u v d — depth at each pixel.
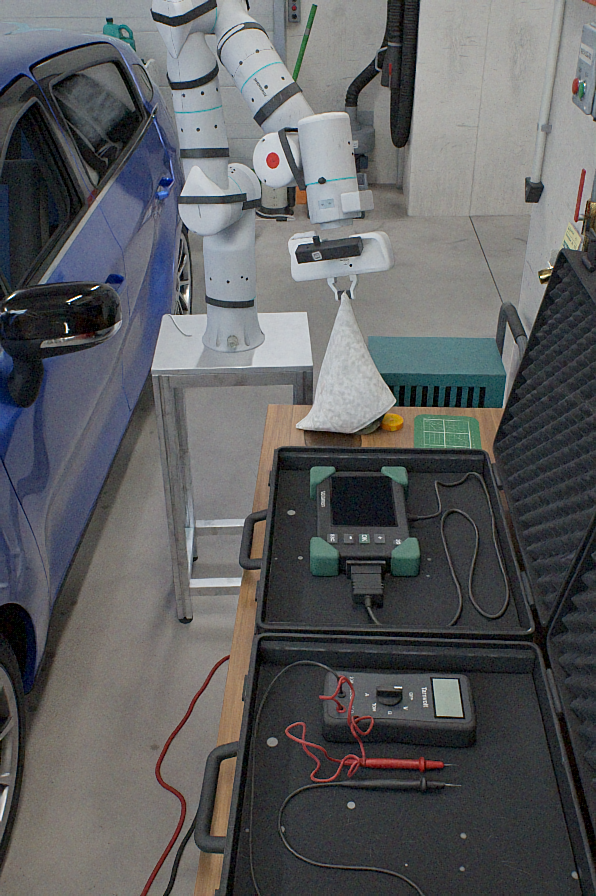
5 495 1.824
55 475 2.139
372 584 1.289
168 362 2.112
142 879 1.875
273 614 1.283
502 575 1.351
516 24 5.055
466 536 1.433
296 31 5.807
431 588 1.327
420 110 5.334
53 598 2.251
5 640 1.883
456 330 4.195
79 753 2.151
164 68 5.812
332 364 1.716
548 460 1.291
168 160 3.484
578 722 1.052
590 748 1.021
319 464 1.591
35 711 2.263
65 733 2.203
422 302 4.484
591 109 1.363
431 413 1.834
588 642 1.050
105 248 2.630
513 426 1.511
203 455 3.285
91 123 3.517
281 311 4.405
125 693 2.311
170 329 2.272
